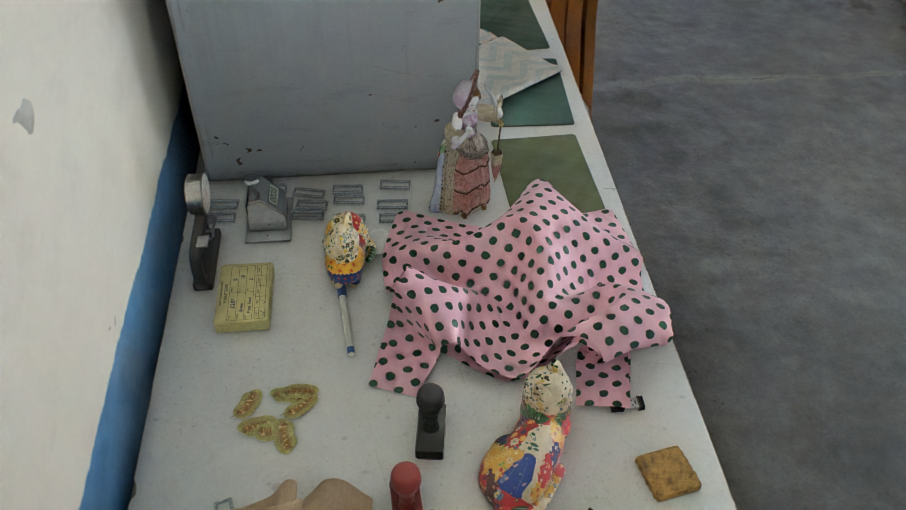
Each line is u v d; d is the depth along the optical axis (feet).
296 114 3.785
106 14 2.944
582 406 3.086
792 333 6.884
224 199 3.897
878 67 9.899
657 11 10.862
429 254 3.502
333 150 3.934
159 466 2.893
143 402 3.094
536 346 3.267
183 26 3.455
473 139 3.614
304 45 3.563
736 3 11.035
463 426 3.020
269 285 3.450
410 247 3.551
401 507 2.697
